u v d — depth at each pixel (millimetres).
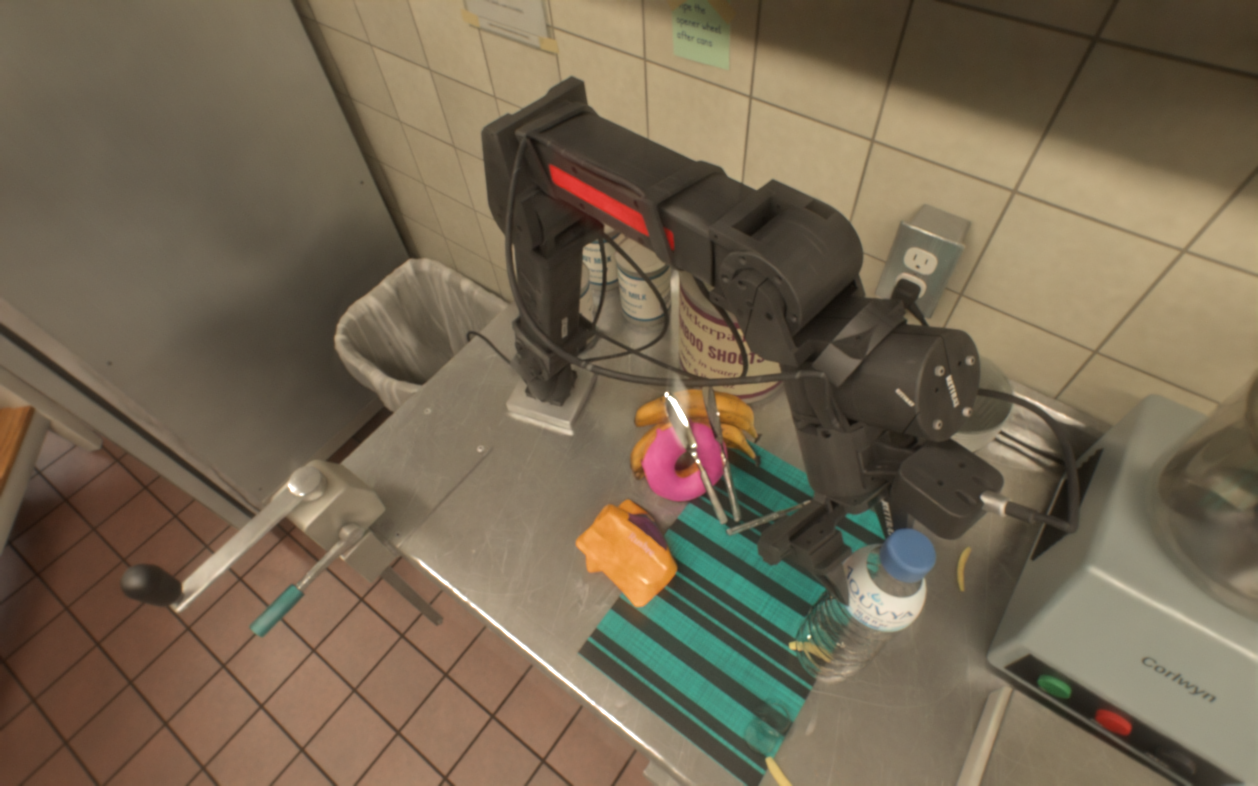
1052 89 572
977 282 753
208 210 1184
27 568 1764
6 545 1805
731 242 376
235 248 1258
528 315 404
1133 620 552
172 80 1046
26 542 1807
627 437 865
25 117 929
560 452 857
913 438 494
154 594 589
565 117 471
